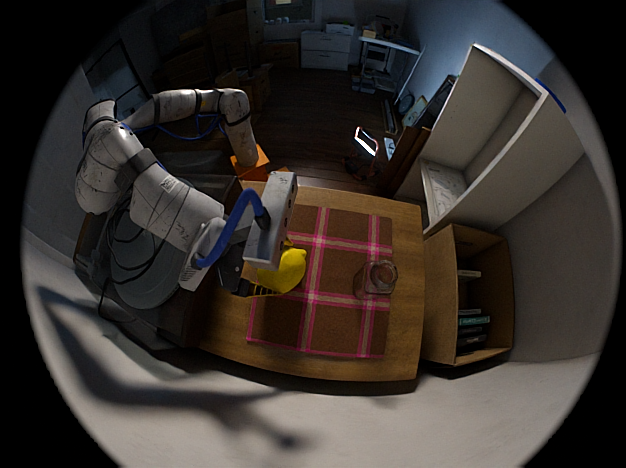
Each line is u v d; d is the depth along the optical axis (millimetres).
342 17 1386
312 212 431
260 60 1883
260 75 1213
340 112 1555
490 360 442
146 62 1184
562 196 225
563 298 200
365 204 449
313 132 1417
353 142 1107
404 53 1496
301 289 369
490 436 71
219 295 359
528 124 172
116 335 206
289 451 117
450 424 143
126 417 51
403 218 441
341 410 241
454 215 556
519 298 403
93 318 185
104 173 93
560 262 238
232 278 229
